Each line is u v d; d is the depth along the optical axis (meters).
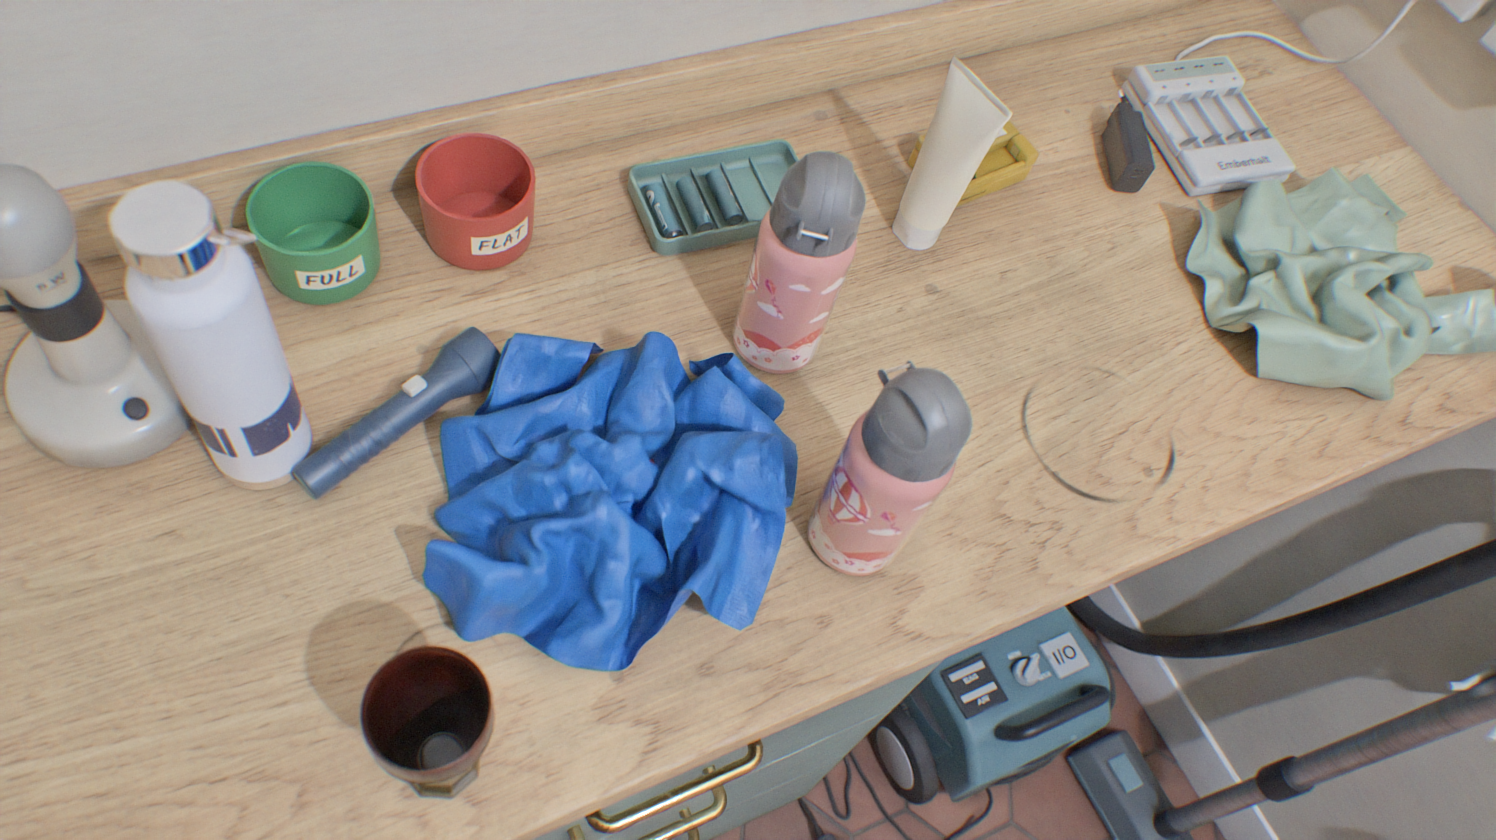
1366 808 1.359
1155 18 1.086
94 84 0.678
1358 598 1.194
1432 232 0.991
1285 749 1.455
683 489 0.667
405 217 0.832
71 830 0.596
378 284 0.799
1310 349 0.842
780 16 0.889
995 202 0.930
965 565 0.756
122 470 0.701
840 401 0.808
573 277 0.828
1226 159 0.964
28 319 0.623
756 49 0.893
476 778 0.637
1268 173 0.967
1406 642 1.230
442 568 0.650
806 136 0.936
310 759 0.632
